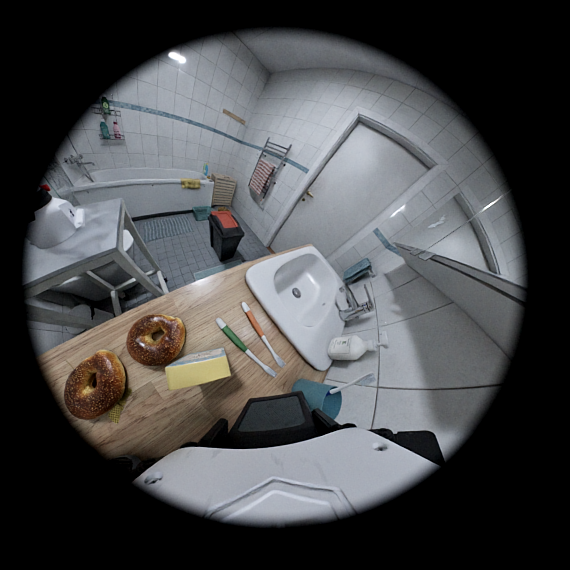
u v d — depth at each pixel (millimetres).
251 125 833
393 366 124
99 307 292
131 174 489
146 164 560
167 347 105
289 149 761
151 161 578
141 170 552
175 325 131
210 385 121
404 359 116
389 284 358
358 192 710
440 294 124
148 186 584
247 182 1434
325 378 224
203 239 1210
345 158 612
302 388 158
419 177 305
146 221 829
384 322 242
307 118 500
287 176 1011
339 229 1002
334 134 491
